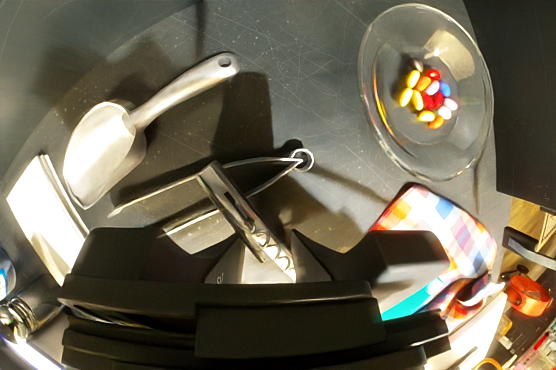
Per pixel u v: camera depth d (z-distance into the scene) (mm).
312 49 114
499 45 109
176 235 143
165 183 126
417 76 122
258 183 144
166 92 87
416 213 177
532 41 78
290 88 123
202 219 144
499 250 268
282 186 150
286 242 168
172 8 72
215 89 111
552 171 125
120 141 103
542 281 2824
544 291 1777
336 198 164
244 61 108
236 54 104
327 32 110
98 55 68
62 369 85
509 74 120
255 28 99
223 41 98
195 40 92
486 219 226
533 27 68
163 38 84
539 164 137
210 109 116
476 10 102
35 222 87
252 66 110
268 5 92
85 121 71
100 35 55
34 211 84
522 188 170
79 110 83
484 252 211
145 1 54
